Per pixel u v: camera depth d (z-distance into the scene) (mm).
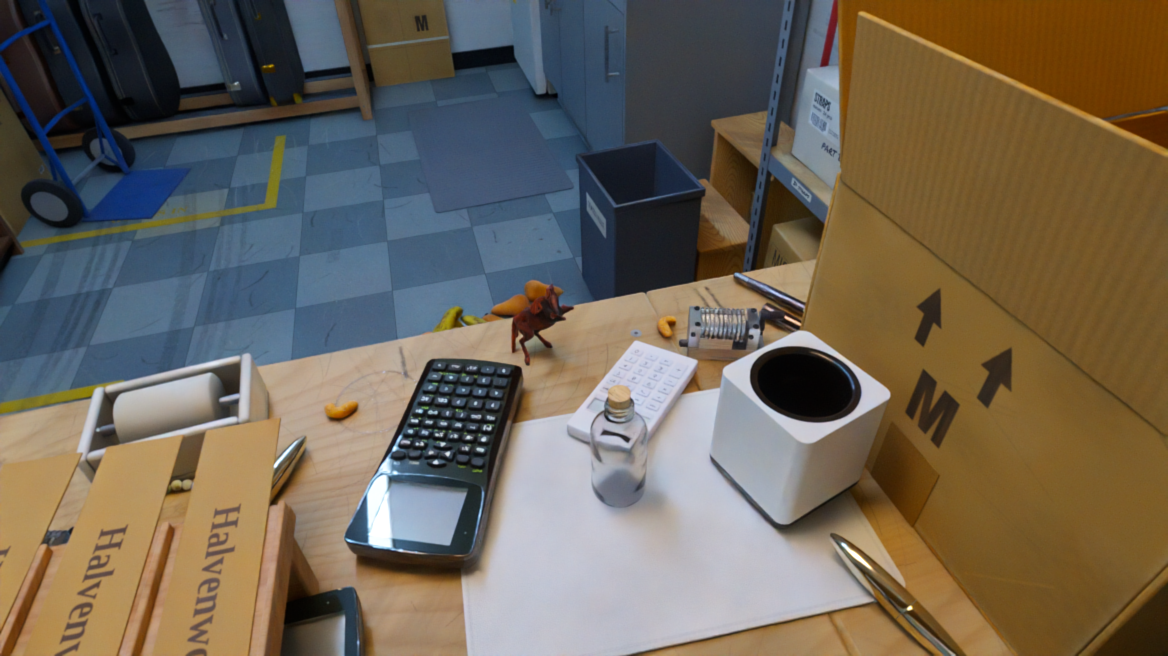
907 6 443
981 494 402
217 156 3025
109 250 2473
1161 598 319
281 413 582
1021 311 344
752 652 413
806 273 698
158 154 3067
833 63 2021
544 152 2900
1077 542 344
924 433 439
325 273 2303
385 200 2661
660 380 571
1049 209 308
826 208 1437
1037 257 324
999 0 457
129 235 2546
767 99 2220
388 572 464
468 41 3639
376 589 455
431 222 2522
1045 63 480
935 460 434
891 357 455
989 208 343
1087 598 346
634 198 2066
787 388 490
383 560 471
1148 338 282
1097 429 320
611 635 421
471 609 438
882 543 464
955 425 410
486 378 563
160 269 2365
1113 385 306
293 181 2814
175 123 3145
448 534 461
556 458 527
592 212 1913
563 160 2850
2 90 2902
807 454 414
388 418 572
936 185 375
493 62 3727
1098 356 308
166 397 516
